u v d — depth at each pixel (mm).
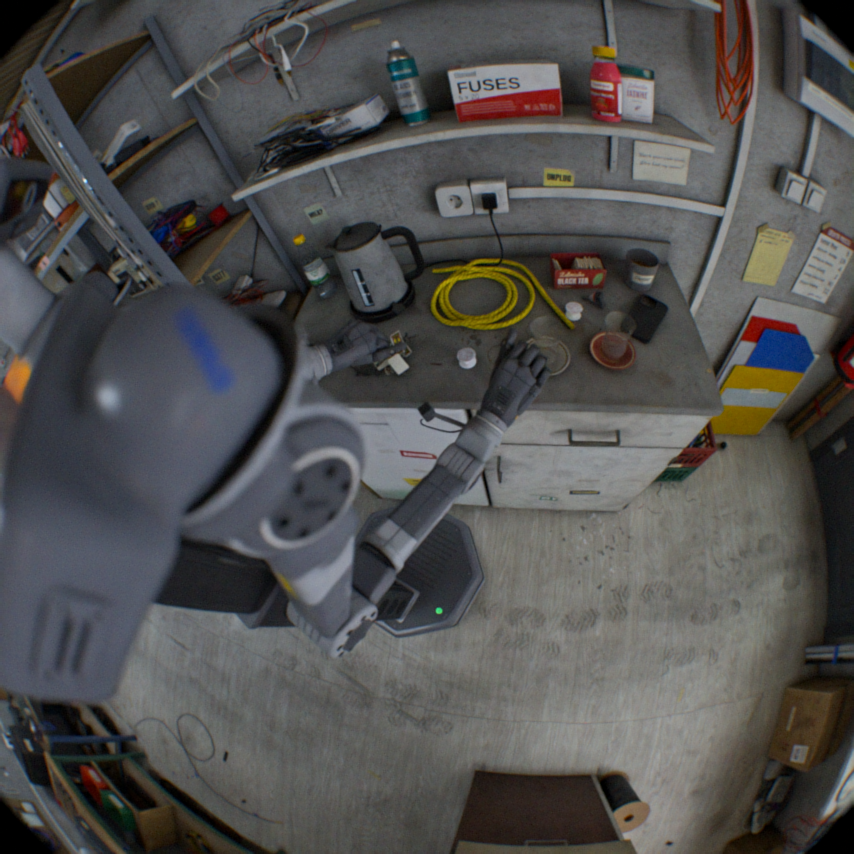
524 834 485
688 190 556
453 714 1087
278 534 165
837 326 632
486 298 817
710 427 1053
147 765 989
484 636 1226
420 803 883
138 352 92
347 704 1177
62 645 55
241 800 912
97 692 67
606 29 281
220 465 117
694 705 827
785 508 1060
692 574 1108
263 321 168
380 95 518
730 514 1160
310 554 225
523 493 1178
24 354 132
